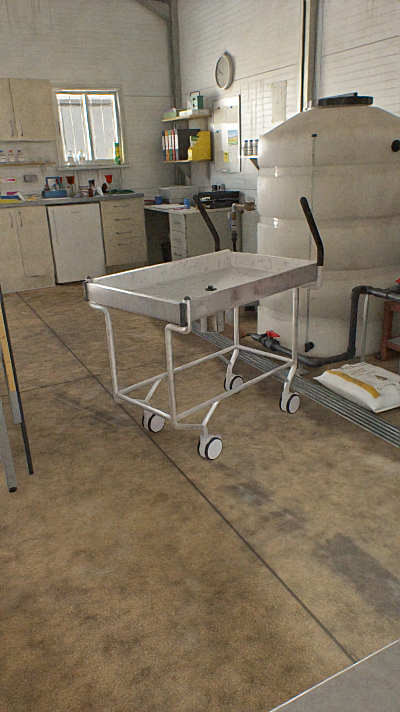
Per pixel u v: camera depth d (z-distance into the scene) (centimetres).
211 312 205.9
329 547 183.8
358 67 388.1
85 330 430.8
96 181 626.5
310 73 427.6
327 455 238.7
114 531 196.7
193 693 136.7
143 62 610.9
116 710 133.6
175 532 194.5
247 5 486.7
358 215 314.0
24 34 551.0
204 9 549.8
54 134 563.3
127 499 214.6
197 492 216.9
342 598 163.0
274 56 467.5
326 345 344.2
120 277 243.1
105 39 586.2
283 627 154.1
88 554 185.9
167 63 623.1
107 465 239.1
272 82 476.5
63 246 572.5
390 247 327.5
